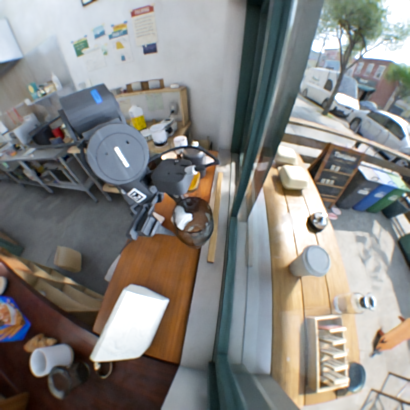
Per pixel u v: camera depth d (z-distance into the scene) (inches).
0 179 87.59
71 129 4.85
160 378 9.47
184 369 9.21
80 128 5.01
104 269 47.73
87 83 40.41
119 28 26.33
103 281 44.68
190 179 7.41
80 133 5.20
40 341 8.45
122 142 4.64
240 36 15.22
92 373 8.55
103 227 60.10
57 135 47.30
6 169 56.29
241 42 15.92
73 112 4.41
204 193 25.14
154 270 16.66
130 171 5.16
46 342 8.76
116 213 65.54
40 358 6.62
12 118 50.25
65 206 67.56
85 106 4.67
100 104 5.08
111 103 5.40
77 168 57.22
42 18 17.67
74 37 25.98
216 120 51.01
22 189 78.11
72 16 20.41
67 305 20.71
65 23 21.53
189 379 7.74
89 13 21.04
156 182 6.59
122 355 7.14
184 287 15.49
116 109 5.76
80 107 4.54
